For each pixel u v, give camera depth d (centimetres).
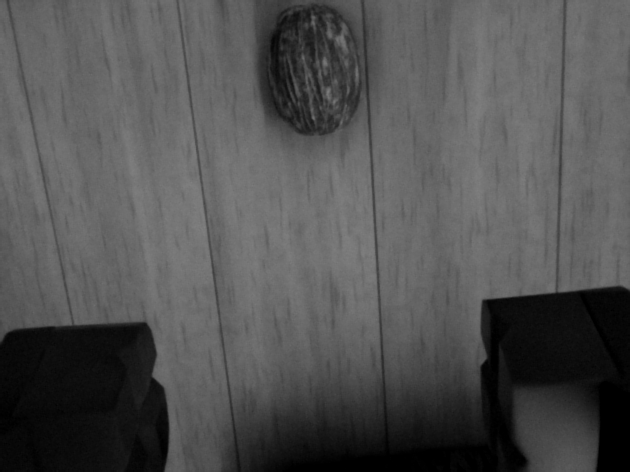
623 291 8.8
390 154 19.9
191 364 23.3
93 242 22.4
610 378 7.7
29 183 22.2
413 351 21.7
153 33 20.0
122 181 21.6
